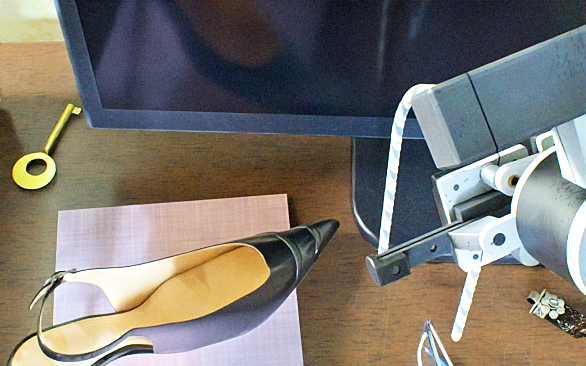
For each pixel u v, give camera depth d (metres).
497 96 0.365
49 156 0.817
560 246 0.394
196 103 0.732
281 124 0.748
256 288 0.735
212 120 0.748
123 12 0.659
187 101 0.731
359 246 0.765
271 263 0.719
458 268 0.753
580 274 0.384
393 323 0.729
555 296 0.718
